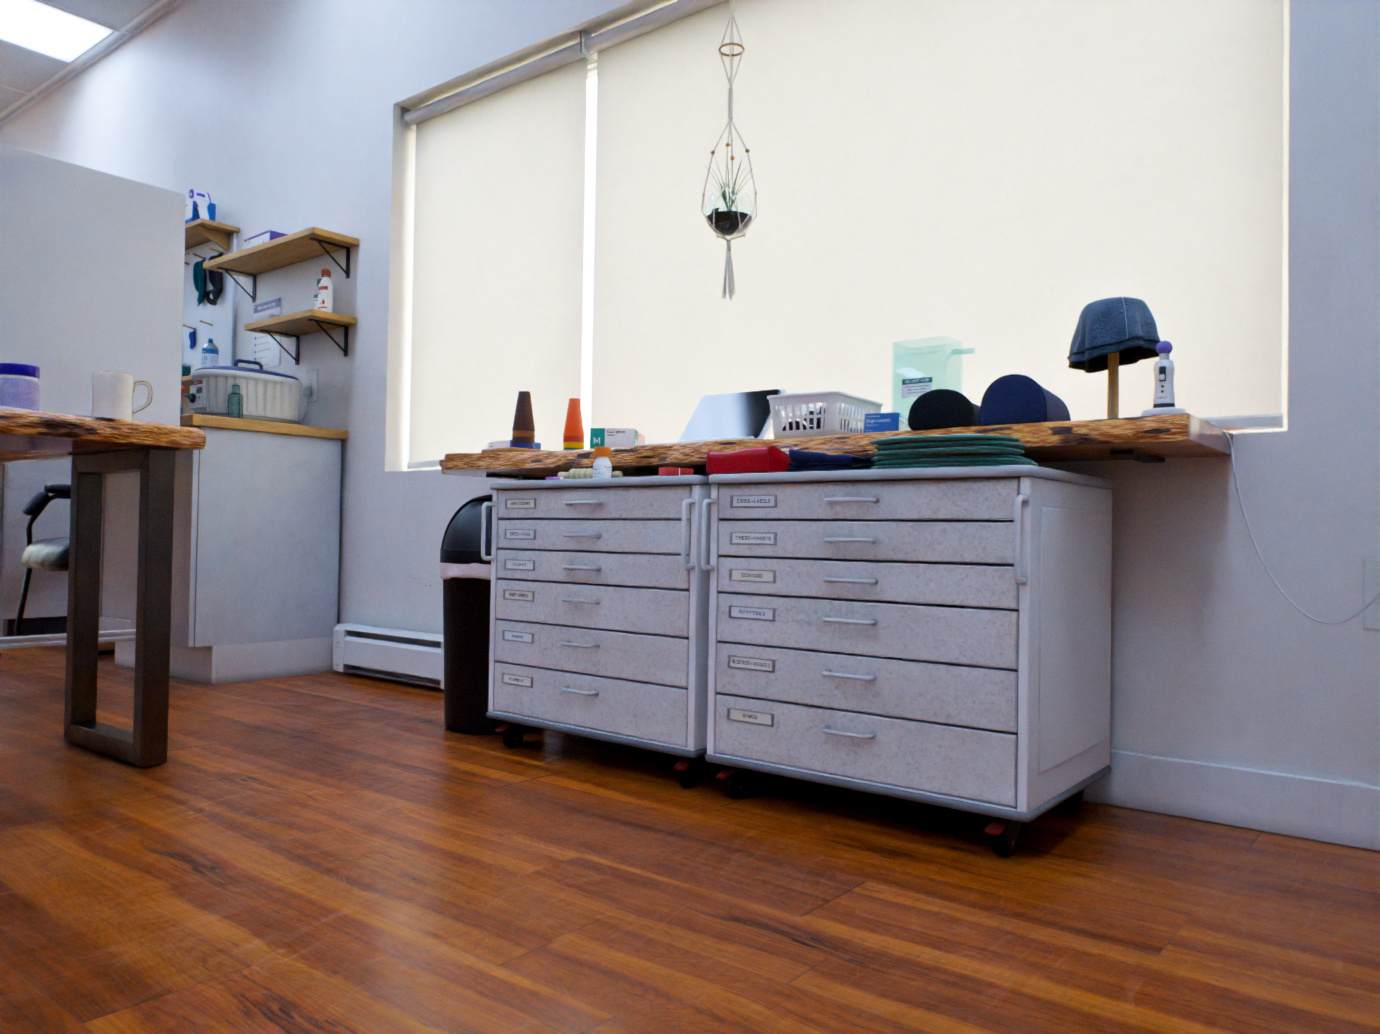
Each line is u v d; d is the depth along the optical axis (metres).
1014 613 1.657
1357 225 1.805
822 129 2.614
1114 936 1.357
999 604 1.673
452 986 1.176
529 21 3.211
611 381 3.062
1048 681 1.708
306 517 3.677
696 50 2.886
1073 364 2.043
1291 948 1.326
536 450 2.783
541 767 2.280
